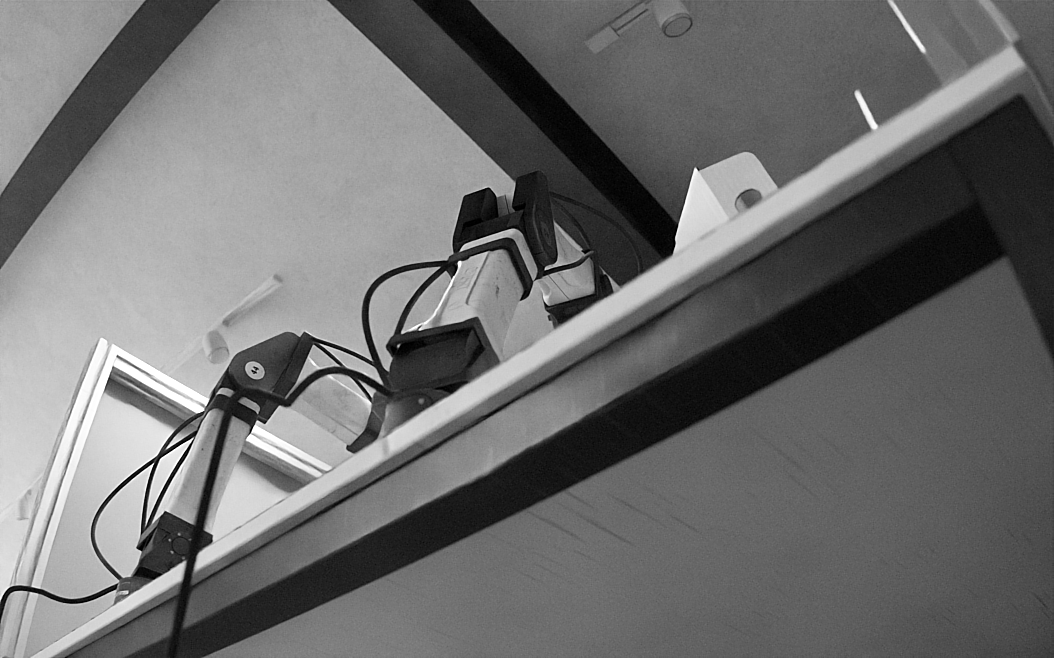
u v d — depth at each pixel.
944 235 0.353
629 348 0.452
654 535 0.614
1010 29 0.350
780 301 0.392
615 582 0.667
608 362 0.458
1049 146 0.319
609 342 0.466
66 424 1.354
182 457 1.068
